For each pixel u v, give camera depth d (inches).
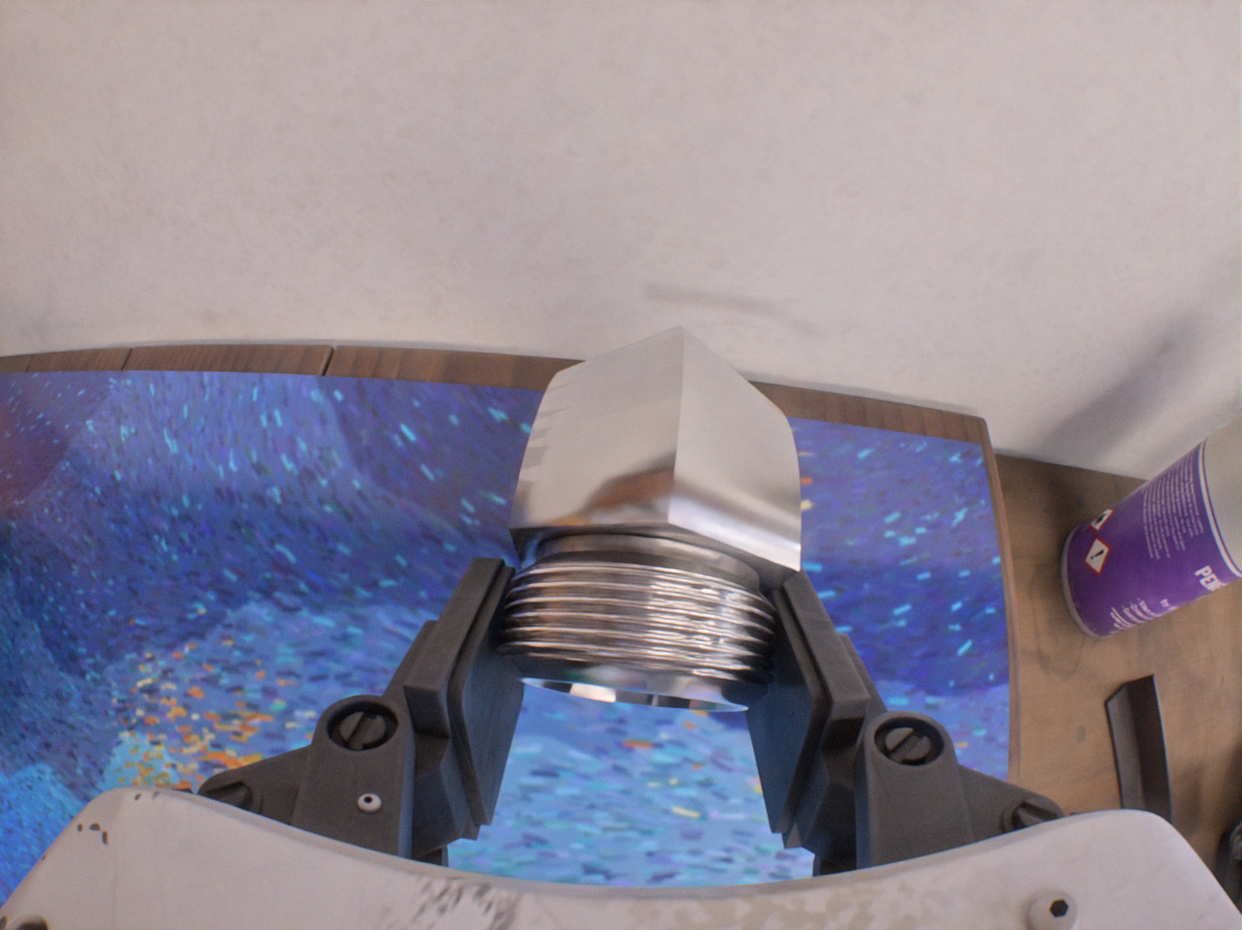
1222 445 5.16
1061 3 2.66
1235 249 4.18
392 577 6.92
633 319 8.09
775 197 5.92
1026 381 8.36
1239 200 3.45
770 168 5.55
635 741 6.39
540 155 5.57
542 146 5.45
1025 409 9.12
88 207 4.82
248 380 7.91
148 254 6.17
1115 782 7.24
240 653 6.15
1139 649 8.58
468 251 6.93
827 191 5.73
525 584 3.14
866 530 7.85
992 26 3.29
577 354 8.91
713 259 6.92
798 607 3.38
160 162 4.65
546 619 2.84
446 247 6.85
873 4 3.50
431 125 5.10
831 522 7.85
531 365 8.52
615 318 8.09
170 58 3.27
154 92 3.60
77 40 2.28
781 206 6.03
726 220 6.31
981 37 3.45
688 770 6.29
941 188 5.36
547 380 8.44
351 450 7.60
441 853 2.44
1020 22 3.10
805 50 4.15
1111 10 2.41
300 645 6.36
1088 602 8.32
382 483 7.45
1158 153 3.67
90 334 7.80
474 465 7.70
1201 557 5.52
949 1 3.21
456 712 2.58
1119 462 10.48
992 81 3.88
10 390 7.10
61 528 6.20
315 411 7.80
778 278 7.11
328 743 2.11
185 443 7.30
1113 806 6.99
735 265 6.98
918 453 8.51
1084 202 4.85
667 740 6.43
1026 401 8.89
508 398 8.19
